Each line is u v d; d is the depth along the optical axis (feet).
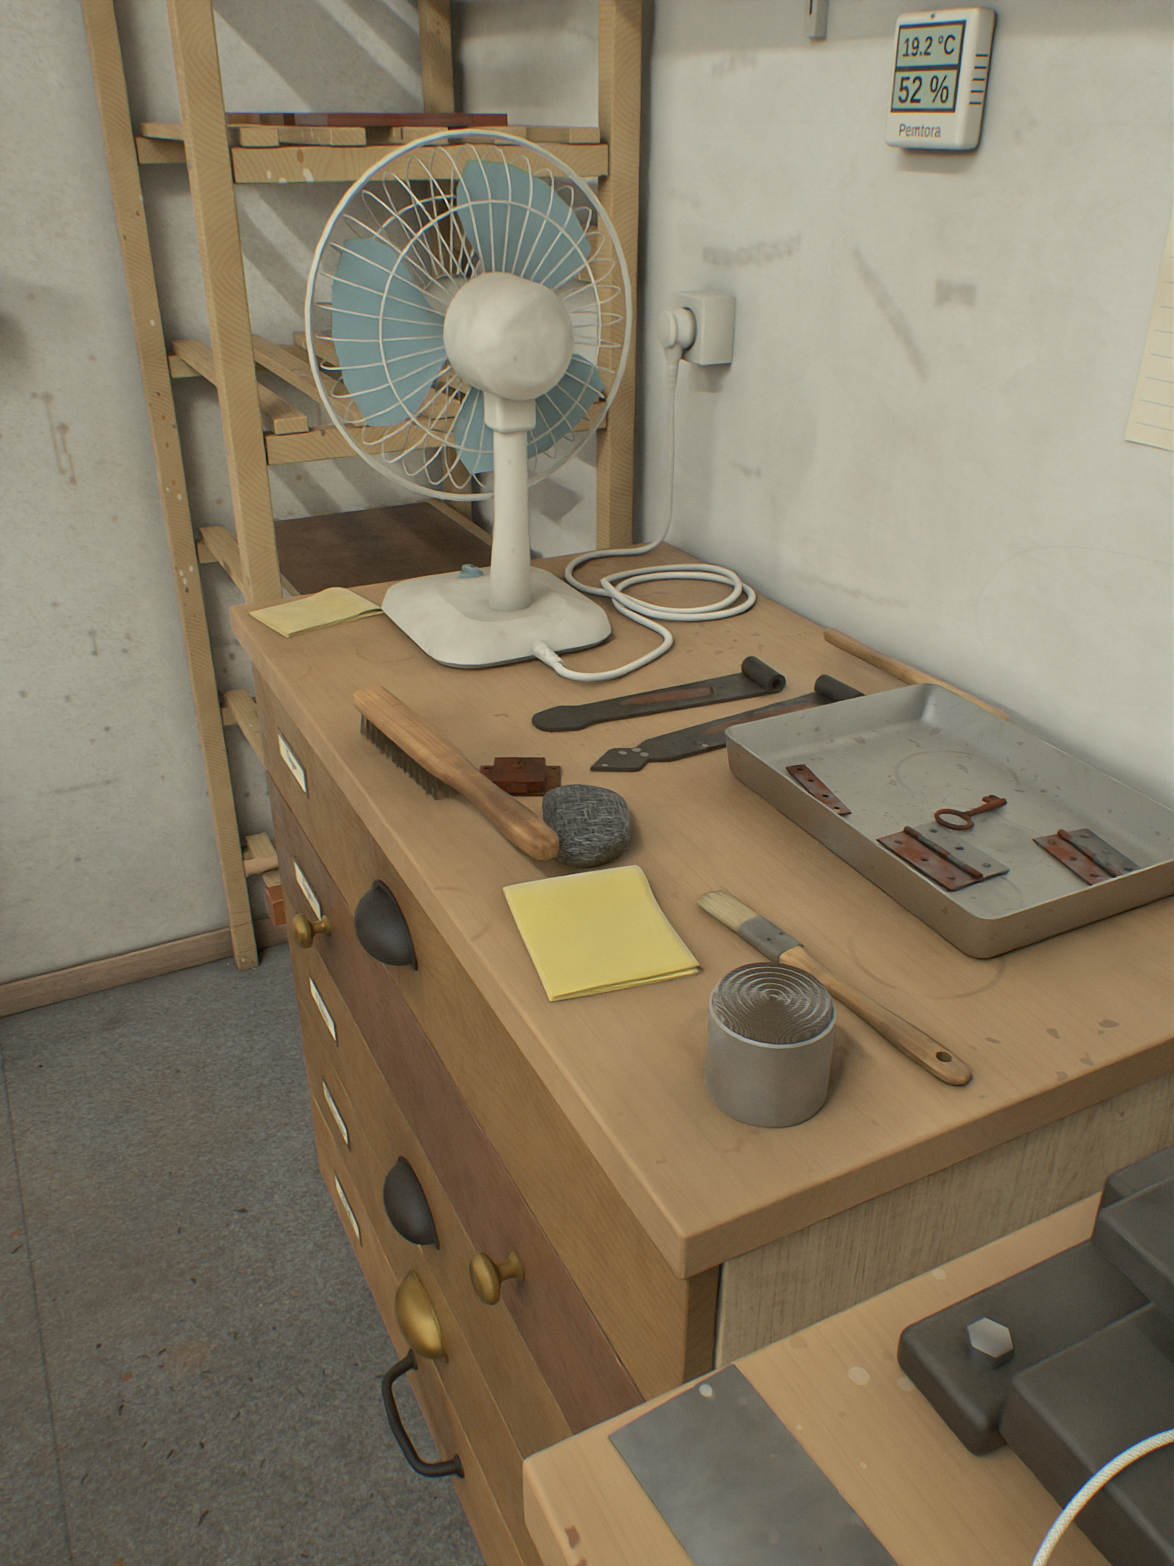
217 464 5.987
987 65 2.964
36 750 6.178
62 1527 4.272
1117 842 2.772
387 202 5.830
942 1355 1.591
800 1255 2.027
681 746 3.171
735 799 2.955
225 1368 4.813
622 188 4.338
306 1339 4.927
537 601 3.820
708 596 4.189
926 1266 2.223
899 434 3.540
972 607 3.424
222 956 7.112
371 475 6.351
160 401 5.572
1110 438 2.899
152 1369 4.808
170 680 6.333
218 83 3.662
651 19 4.200
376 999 3.528
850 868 2.687
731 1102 2.006
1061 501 3.068
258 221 5.618
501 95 5.314
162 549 6.040
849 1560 1.433
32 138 5.110
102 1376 4.781
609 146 4.274
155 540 6.007
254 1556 4.188
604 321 4.565
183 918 6.941
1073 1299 1.666
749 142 3.868
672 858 2.722
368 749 3.182
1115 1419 1.413
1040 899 2.571
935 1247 2.209
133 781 6.472
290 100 5.471
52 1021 6.641
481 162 3.324
